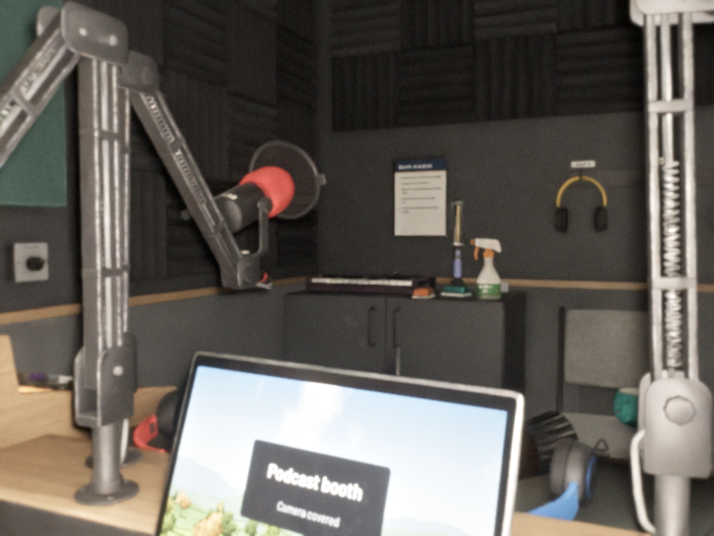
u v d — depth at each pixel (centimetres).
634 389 209.3
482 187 252.0
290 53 252.0
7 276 146.9
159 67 187.8
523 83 241.1
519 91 240.5
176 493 56.6
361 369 230.0
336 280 246.7
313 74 267.3
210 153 209.0
